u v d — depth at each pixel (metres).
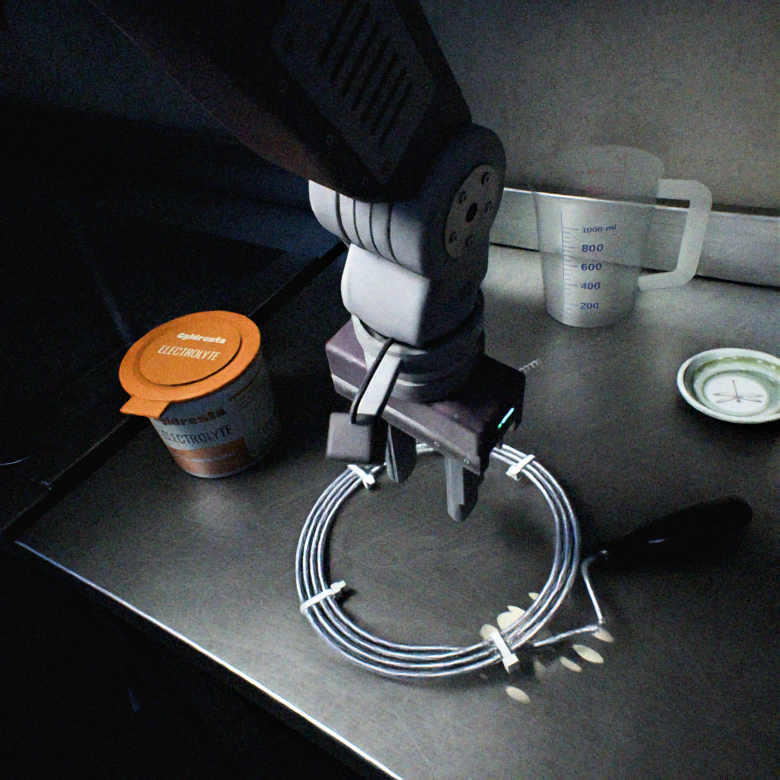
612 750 0.460
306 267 0.947
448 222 0.283
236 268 1.086
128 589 0.606
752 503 0.576
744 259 0.763
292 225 1.047
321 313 0.866
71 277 1.291
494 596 0.546
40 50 1.222
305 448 0.695
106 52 1.136
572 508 0.569
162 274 1.213
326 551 0.600
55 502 0.719
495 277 0.866
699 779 0.444
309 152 0.214
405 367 0.355
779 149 0.702
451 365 0.366
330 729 0.494
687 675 0.486
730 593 0.524
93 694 1.540
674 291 0.790
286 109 0.196
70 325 1.311
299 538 0.609
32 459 0.746
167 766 1.406
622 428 0.653
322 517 0.620
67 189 1.255
